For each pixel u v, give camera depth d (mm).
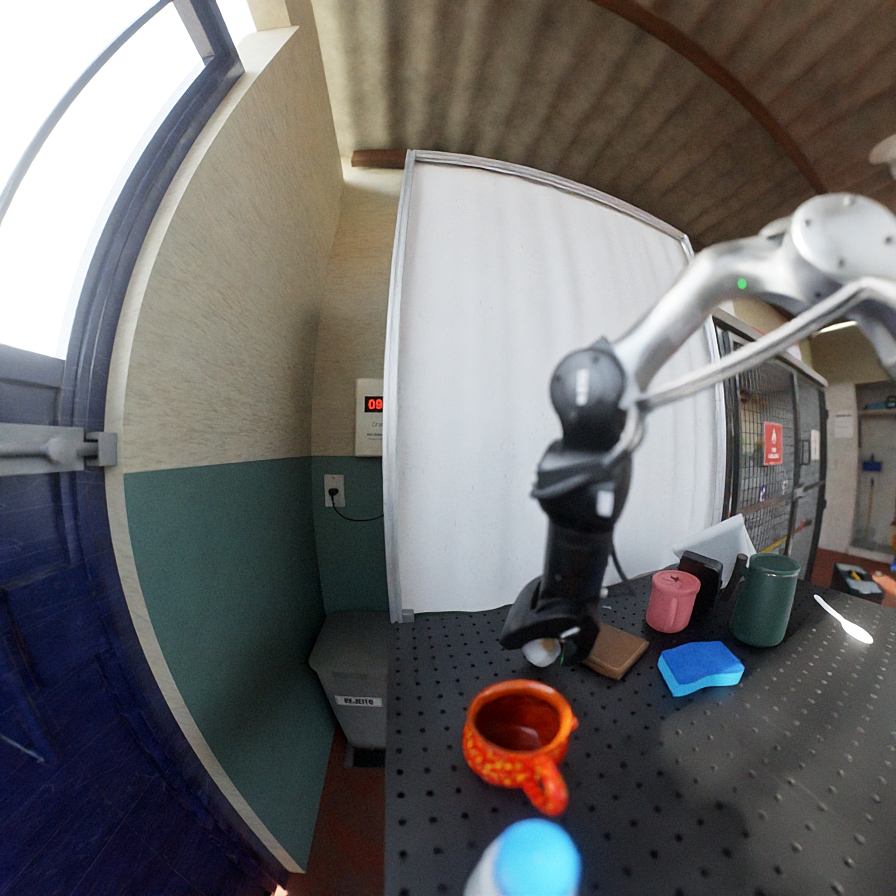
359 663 664
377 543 1031
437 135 897
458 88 612
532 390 482
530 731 191
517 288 481
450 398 462
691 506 549
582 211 510
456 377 464
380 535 1032
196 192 224
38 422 112
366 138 874
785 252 86
